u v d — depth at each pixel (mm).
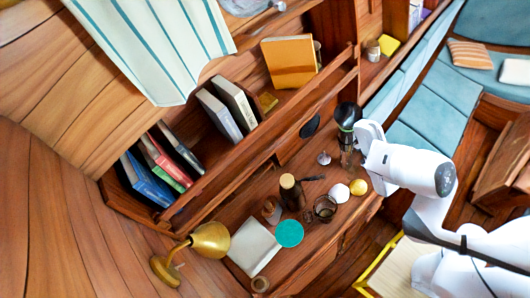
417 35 1298
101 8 276
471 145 1717
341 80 879
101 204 491
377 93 1366
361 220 1224
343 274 1616
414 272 804
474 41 1783
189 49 419
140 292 358
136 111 529
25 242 208
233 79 883
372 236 1693
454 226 1467
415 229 426
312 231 1006
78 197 408
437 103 1583
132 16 305
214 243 515
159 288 429
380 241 1653
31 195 264
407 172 431
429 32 1390
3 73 289
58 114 391
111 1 271
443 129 1475
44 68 323
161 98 446
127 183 714
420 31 1308
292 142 1117
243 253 1030
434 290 524
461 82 1595
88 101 432
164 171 696
